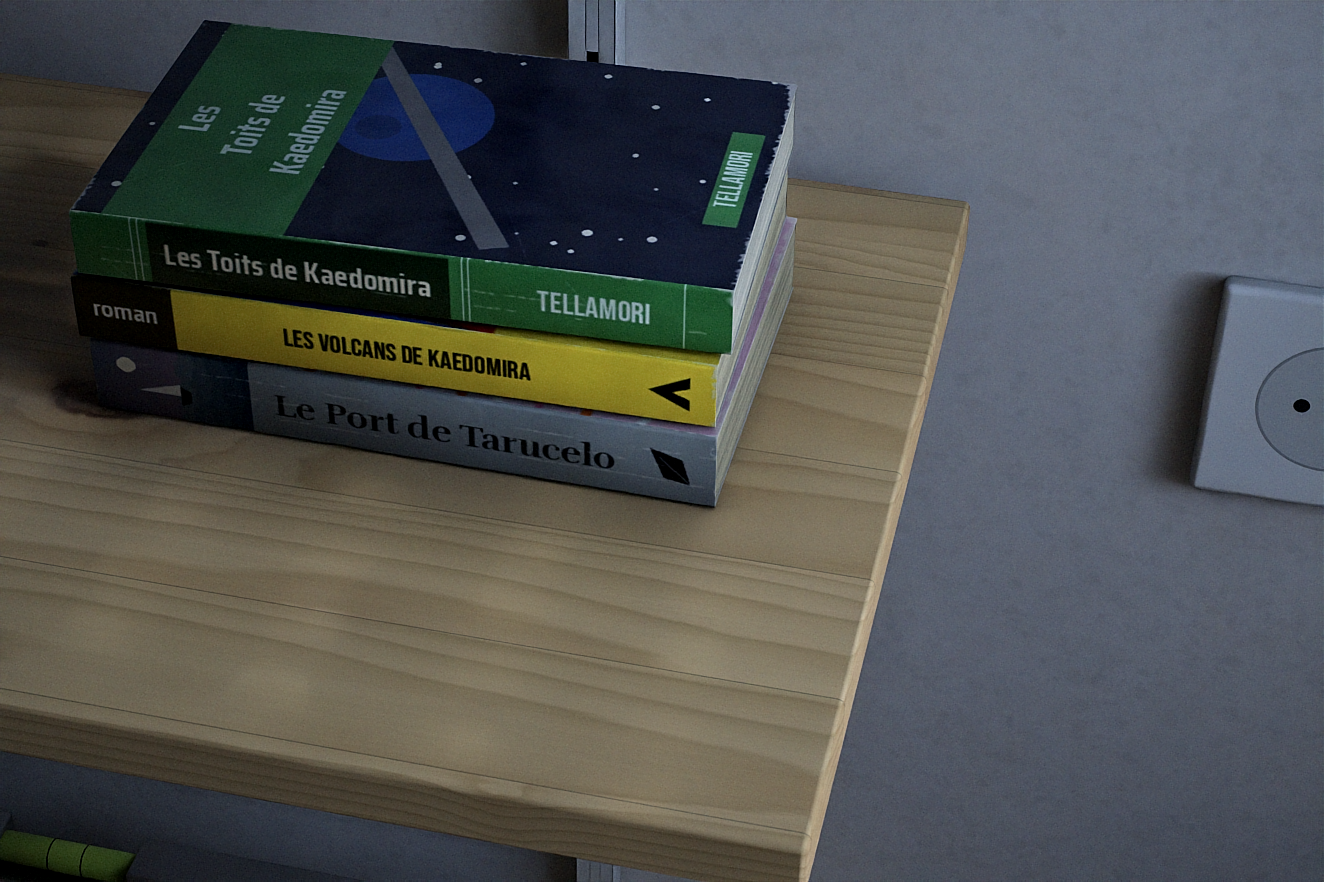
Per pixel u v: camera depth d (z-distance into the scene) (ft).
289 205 2.172
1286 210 2.584
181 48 2.778
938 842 3.253
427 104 2.310
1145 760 3.085
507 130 2.275
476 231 2.144
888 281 2.489
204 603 2.098
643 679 2.032
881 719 3.145
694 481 2.187
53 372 2.351
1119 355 2.738
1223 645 2.948
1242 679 2.972
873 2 2.549
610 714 2.000
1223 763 3.058
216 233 2.142
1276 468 2.743
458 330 2.151
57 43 2.812
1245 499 2.814
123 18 2.771
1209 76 2.513
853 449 2.275
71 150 2.664
